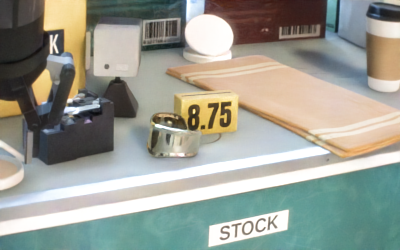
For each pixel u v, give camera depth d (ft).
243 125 3.280
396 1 4.372
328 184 3.136
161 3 4.261
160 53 4.258
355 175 3.192
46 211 2.549
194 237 2.900
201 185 2.802
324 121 3.319
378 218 3.318
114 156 2.913
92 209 2.631
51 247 2.640
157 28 4.288
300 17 4.646
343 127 3.264
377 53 3.740
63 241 2.656
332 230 3.210
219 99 3.146
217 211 2.918
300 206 3.097
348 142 3.081
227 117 3.180
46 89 3.280
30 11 2.243
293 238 3.123
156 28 4.285
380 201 3.298
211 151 3.002
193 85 3.756
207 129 3.161
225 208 2.931
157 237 2.826
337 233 3.228
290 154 3.004
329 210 3.174
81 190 2.624
